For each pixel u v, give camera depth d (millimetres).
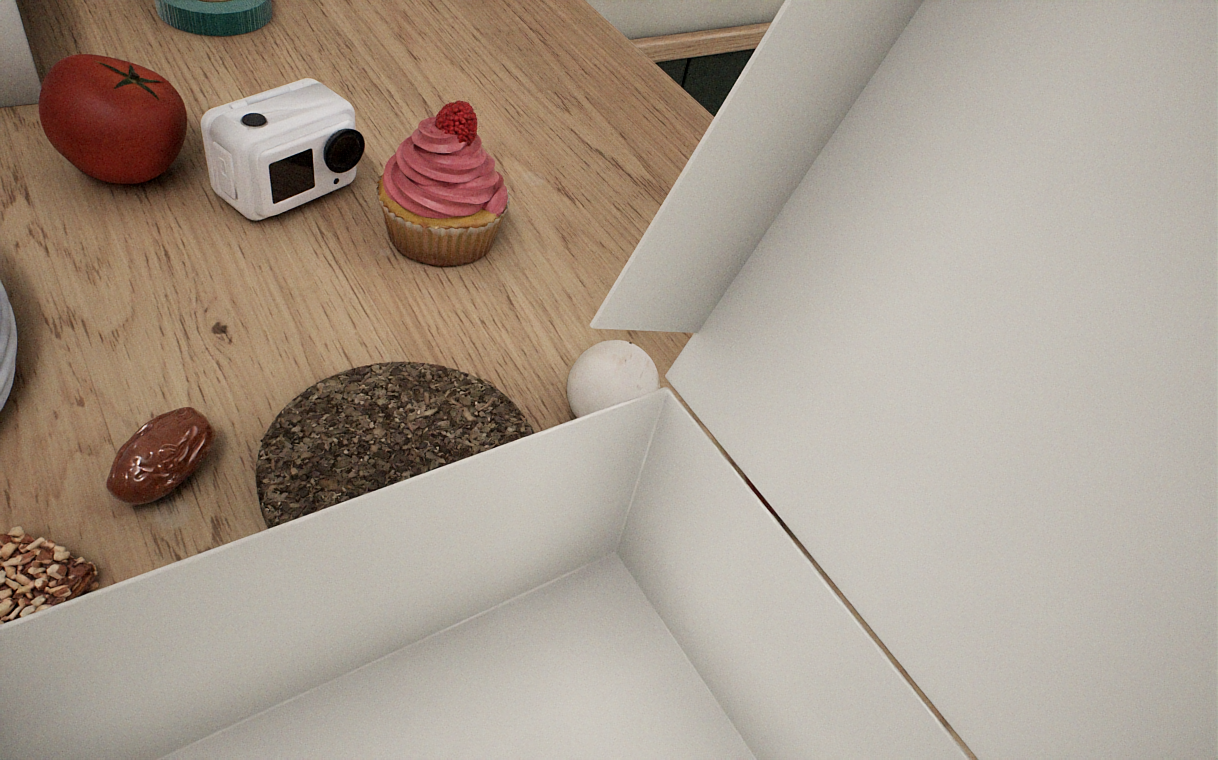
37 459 345
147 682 247
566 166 548
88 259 422
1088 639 206
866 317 245
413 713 302
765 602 280
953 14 228
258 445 368
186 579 226
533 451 274
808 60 225
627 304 255
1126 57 201
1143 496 198
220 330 407
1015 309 217
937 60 231
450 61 608
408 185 435
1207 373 190
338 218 475
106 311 402
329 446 357
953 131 228
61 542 324
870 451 244
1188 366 192
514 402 410
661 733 313
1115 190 202
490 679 315
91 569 310
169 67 542
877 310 243
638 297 255
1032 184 215
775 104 230
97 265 420
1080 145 207
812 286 257
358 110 548
